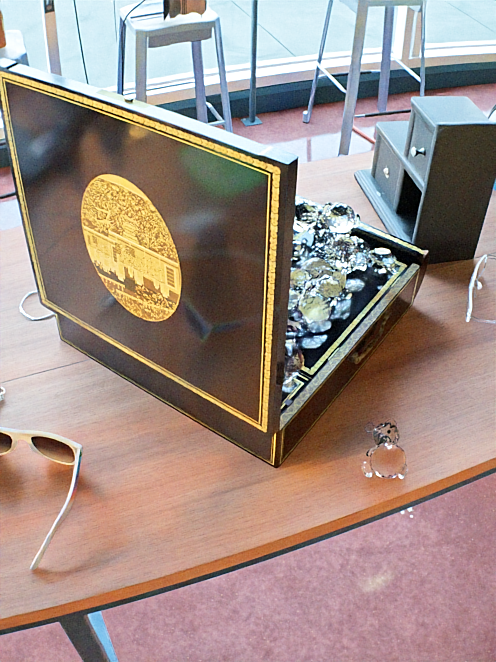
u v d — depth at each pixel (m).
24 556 0.706
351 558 1.855
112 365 0.878
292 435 0.785
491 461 0.808
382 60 3.272
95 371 0.887
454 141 0.890
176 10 2.387
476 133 0.888
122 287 0.729
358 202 1.143
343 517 0.753
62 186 0.687
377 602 1.762
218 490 0.774
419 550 1.869
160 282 0.684
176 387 0.816
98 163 0.632
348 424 0.839
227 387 0.724
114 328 0.788
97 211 0.677
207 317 0.673
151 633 1.691
